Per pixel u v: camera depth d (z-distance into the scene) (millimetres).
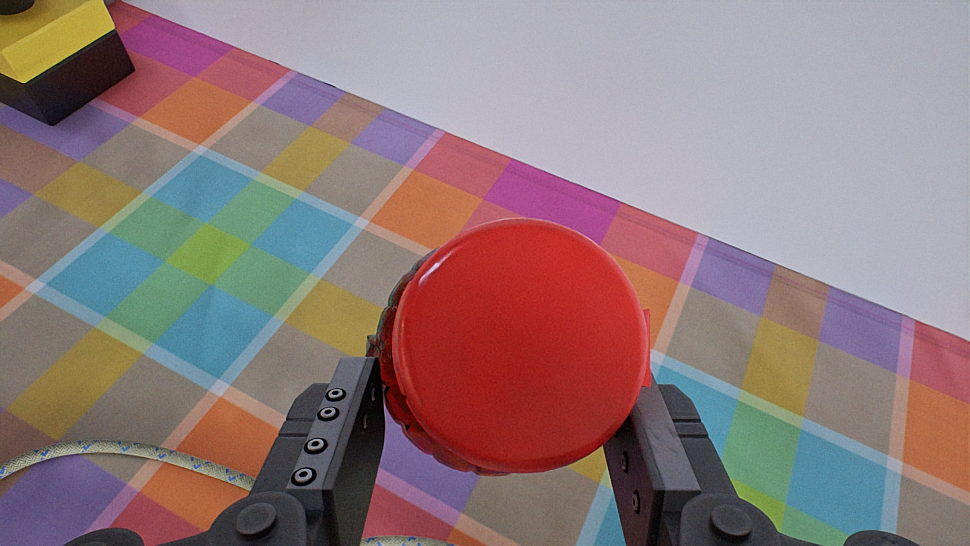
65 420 273
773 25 262
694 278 345
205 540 83
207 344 300
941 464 290
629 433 101
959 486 284
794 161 303
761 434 292
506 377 93
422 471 271
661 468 90
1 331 297
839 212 312
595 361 95
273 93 413
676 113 314
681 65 294
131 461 265
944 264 306
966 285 309
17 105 378
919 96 256
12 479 257
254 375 292
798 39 261
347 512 95
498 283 95
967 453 294
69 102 381
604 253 98
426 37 353
